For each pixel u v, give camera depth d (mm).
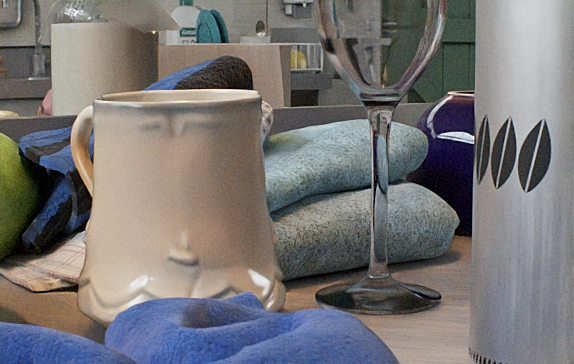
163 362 273
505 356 329
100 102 396
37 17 3550
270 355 243
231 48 908
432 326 437
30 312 457
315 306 471
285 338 250
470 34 4629
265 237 413
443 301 479
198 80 582
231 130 392
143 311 318
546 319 320
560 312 318
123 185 392
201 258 388
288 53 1013
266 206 419
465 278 526
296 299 484
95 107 399
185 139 387
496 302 330
